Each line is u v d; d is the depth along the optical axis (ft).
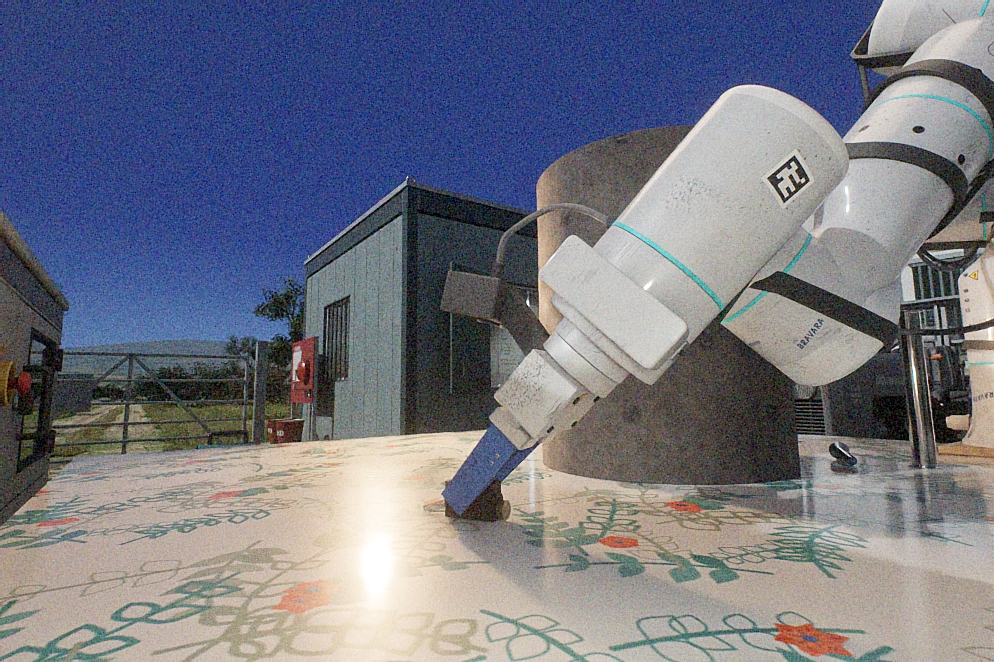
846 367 1.266
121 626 0.721
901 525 1.196
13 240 2.987
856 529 1.164
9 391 3.068
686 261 1.022
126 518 1.349
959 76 1.345
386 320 13.780
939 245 2.611
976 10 1.588
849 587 0.828
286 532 1.187
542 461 2.310
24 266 3.488
